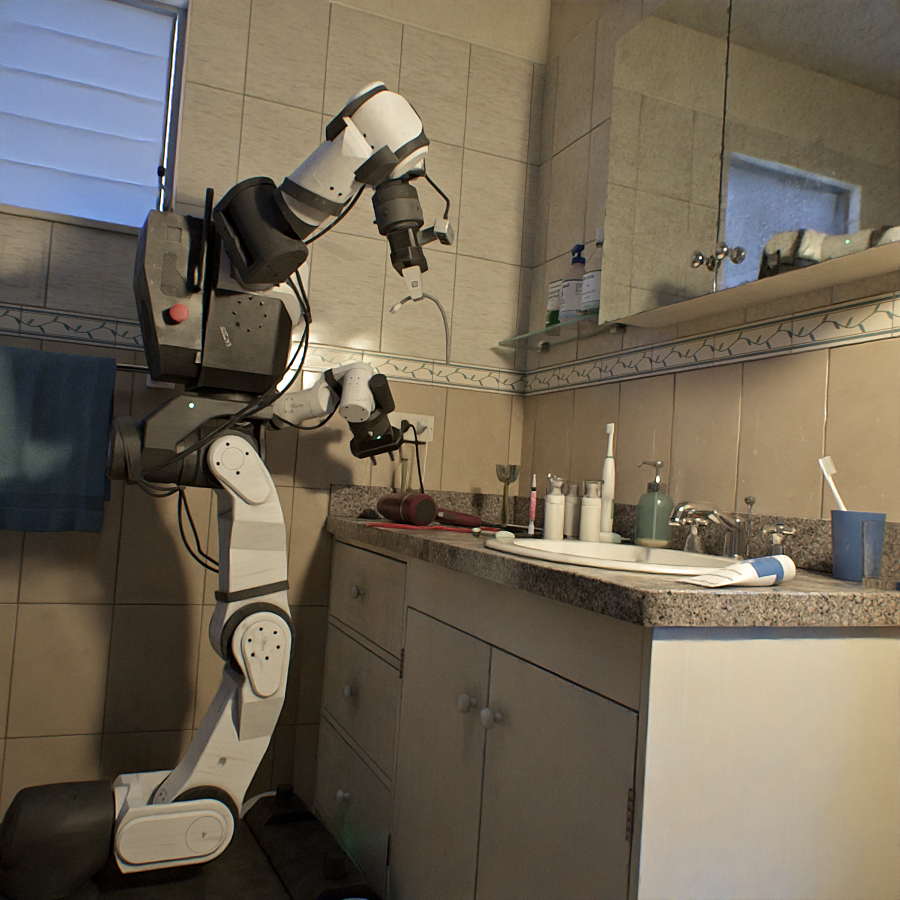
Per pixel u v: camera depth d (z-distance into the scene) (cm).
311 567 214.9
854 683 102.6
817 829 99.9
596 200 211.7
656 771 91.0
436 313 229.5
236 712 157.3
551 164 236.1
